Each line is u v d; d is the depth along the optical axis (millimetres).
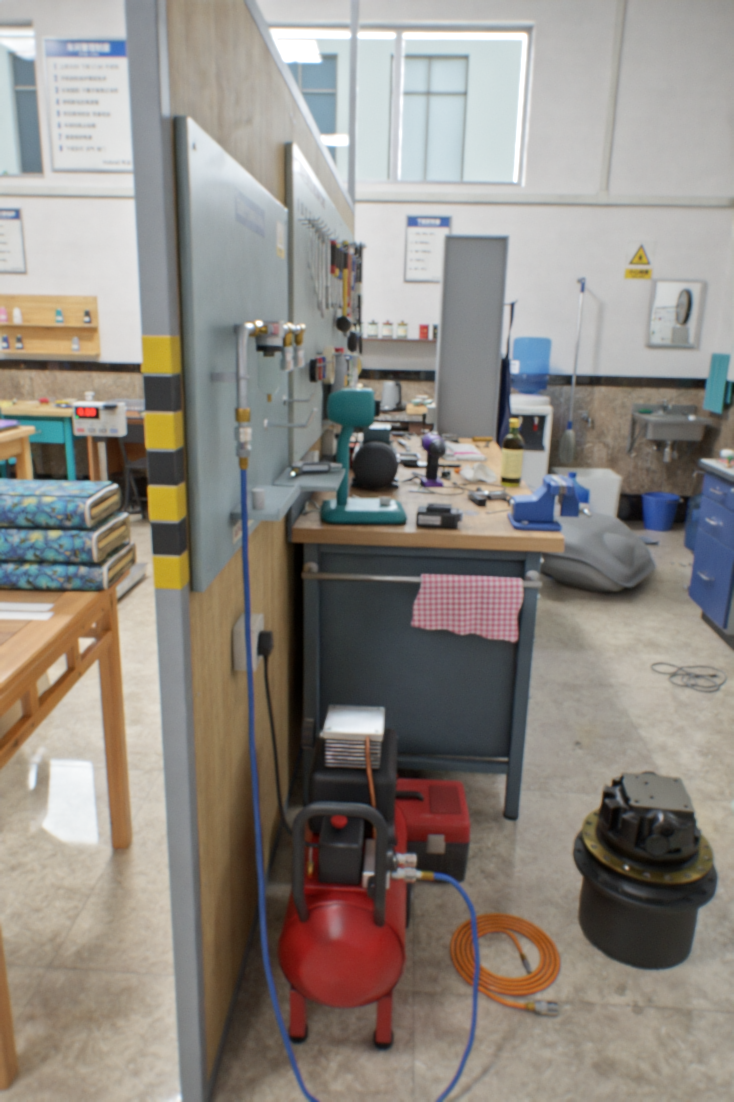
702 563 3784
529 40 5311
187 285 1055
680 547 5309
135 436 5113
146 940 1808
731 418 5287
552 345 5738
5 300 5864
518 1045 1565
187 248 1043
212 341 1166
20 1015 1605
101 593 1779
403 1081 1484
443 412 3887
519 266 5607
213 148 1130
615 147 5369
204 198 1092
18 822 2223
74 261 5774
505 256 3669
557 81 5283
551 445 5912
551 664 3375
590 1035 1591
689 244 5504
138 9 927
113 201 5648
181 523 1106
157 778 2455
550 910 1934
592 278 5600
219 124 1234
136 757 2571
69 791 2375
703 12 5128
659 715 2944
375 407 2092
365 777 1588
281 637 2073
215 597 1328
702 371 5726
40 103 5503
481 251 3678
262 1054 1532
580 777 2518
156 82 946
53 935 1816
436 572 2143
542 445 5565
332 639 2213
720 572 3564
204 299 1113
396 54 5379
